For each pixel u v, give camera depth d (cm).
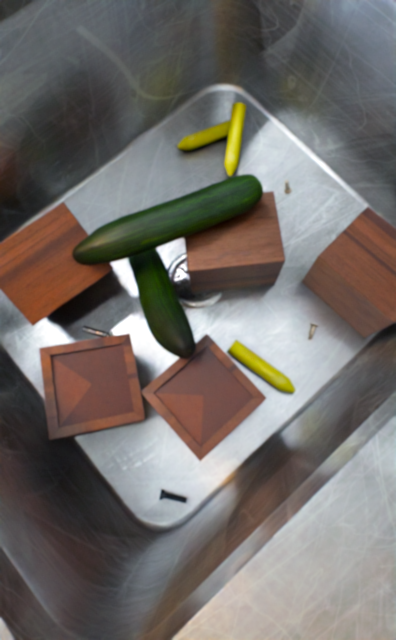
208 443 34.0
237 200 37.6
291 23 40.3
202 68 50.5
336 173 50.7
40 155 43.2
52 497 31.3
